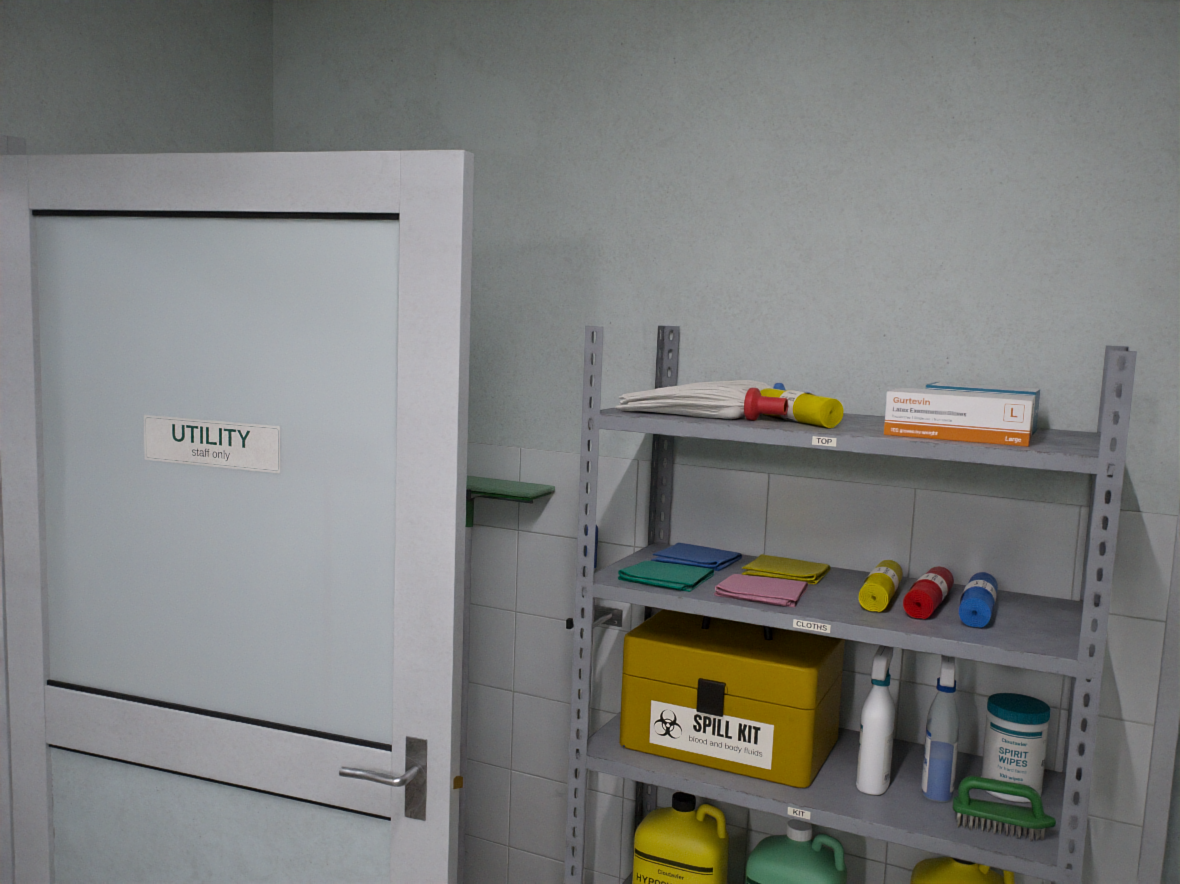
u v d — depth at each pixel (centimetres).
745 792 190.3
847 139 210.5
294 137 268.3
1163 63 186.3
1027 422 168.1
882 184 208.6
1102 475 159.7
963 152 201.7
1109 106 190.5
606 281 235.9
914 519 212.1
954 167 202.6
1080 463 161.1
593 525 197.2
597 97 232.2
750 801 189.9
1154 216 189.3
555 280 241.2
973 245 202.6
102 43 223.2
